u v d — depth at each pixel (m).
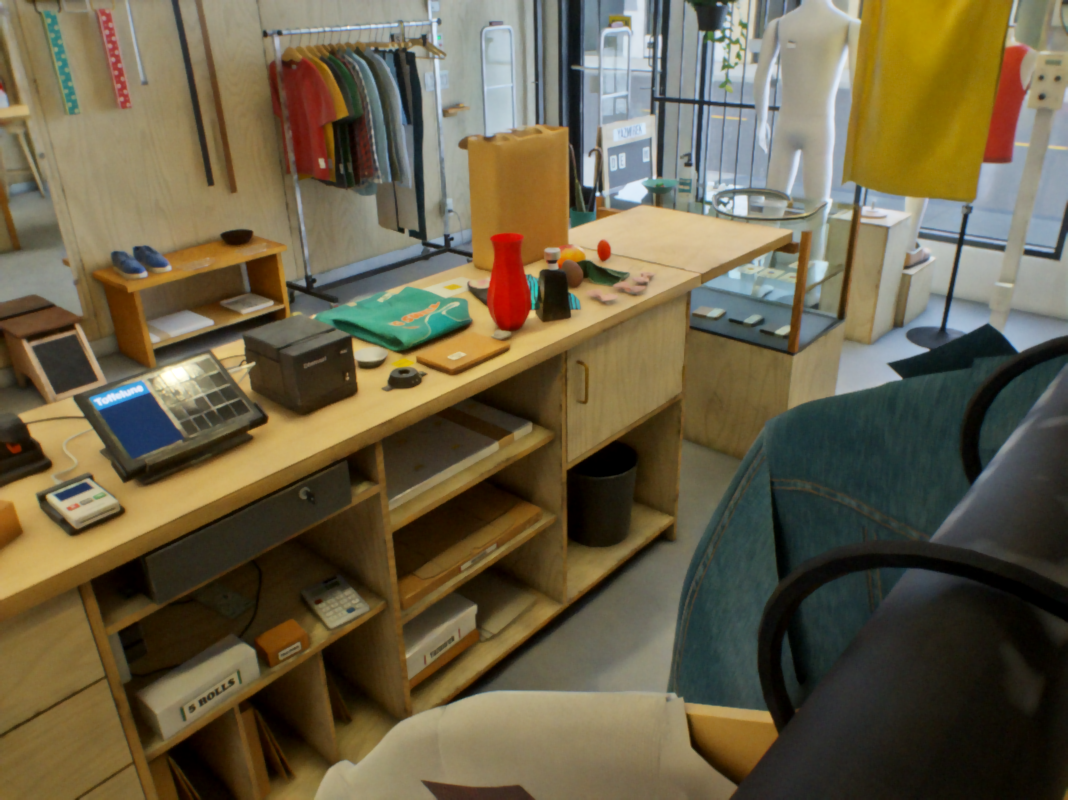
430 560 2.127
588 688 2.311
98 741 1.440
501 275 2.055
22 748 1.341
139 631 1.582
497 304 2.079
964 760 0.077
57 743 1.384
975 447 0.179
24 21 3.811
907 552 0.101
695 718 0.257
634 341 2.364
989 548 0.104
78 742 1.412
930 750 0.077
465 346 1.998
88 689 1.399
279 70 4.441
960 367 0.475
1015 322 4.617
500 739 0.315
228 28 4.514
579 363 2.177
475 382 1.881
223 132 4.588
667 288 2.390
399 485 1.970
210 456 1.585
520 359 1.978
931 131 3.780
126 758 1.492
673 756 0.256
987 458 0.459
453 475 2.053
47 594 1.282
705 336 3.293
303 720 2.010
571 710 0.290
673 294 2.413
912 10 3.635
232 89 4.624
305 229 5.217
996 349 0.458
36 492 1.494
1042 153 3.500
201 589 1.968
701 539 0.618
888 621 0.096
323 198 5.252
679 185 3.232
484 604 2.461
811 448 0.528
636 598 2.641
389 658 2.018
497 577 2.594
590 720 0.282
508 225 2.502
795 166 4.661
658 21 5.457
